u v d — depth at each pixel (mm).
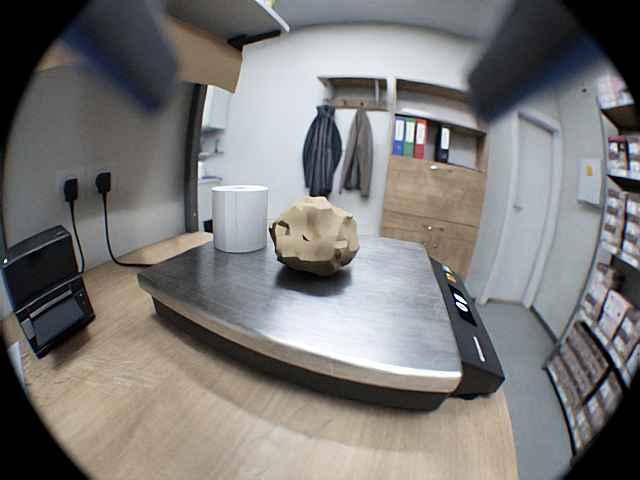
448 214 1527
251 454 98
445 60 1375
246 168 2216
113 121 258
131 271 307
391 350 141
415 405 138
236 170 2256
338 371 134
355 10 1268
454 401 148
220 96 1906
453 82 1429
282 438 118
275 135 2037
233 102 2061
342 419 142
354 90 1721
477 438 98
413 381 121
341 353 138
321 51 1672
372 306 196
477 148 1518
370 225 2010
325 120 1758
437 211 1548
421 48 1404
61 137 138
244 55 1868
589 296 585
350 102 1747
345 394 153
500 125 1398
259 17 291
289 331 155
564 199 1234
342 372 134
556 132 1160
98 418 56
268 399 155
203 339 188
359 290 223
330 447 114
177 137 458
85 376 85
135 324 194
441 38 1293
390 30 1417
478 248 1759
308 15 1404
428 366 124
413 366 125
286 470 90
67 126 143
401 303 203
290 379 165
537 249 1642
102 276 261
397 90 1607
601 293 468
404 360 131
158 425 92
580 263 939
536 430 406
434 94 1501
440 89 1360
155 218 452
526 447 341
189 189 517
